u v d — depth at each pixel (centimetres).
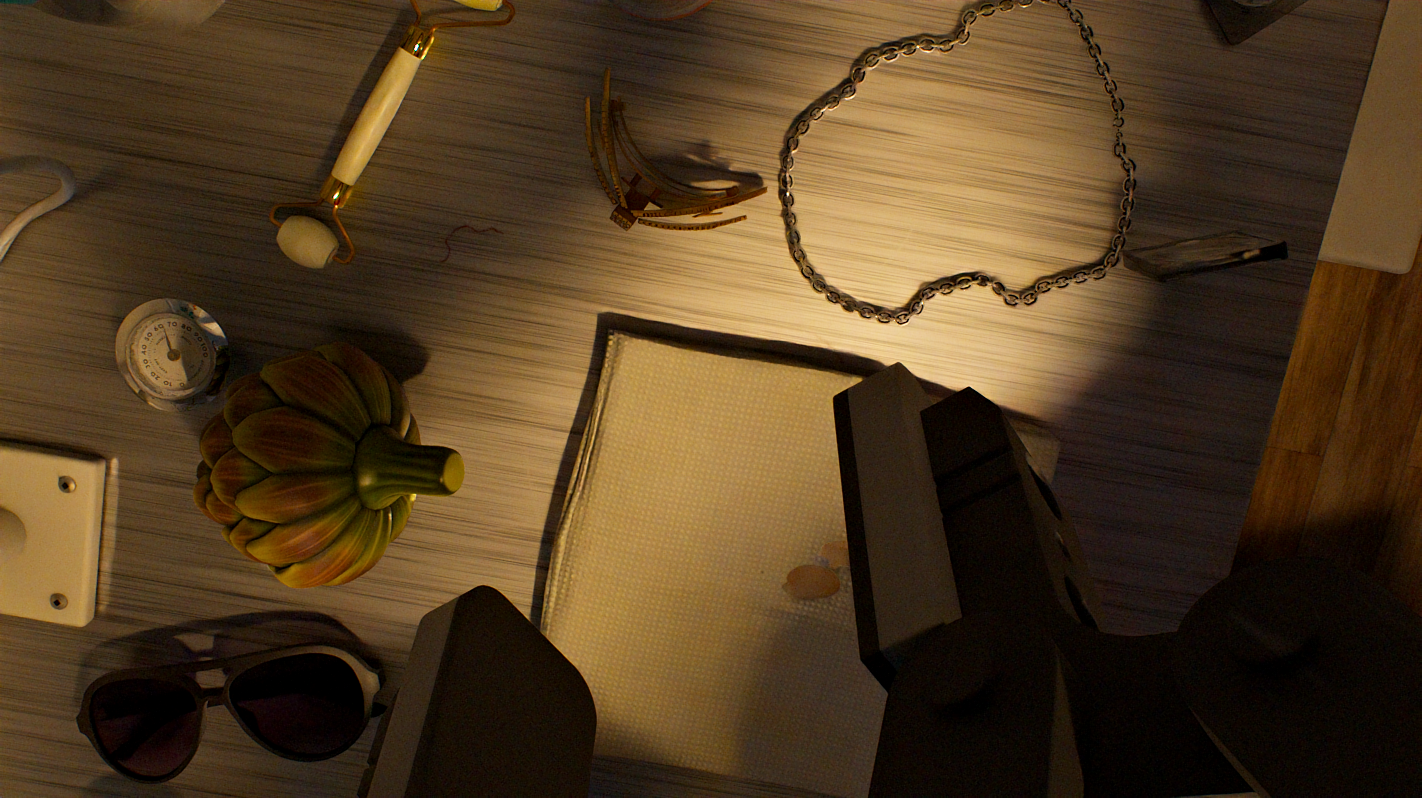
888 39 54.3
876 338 57.0
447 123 55.3
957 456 10.9
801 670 58.4
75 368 57.9
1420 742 6.3
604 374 56.0
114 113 55.5
